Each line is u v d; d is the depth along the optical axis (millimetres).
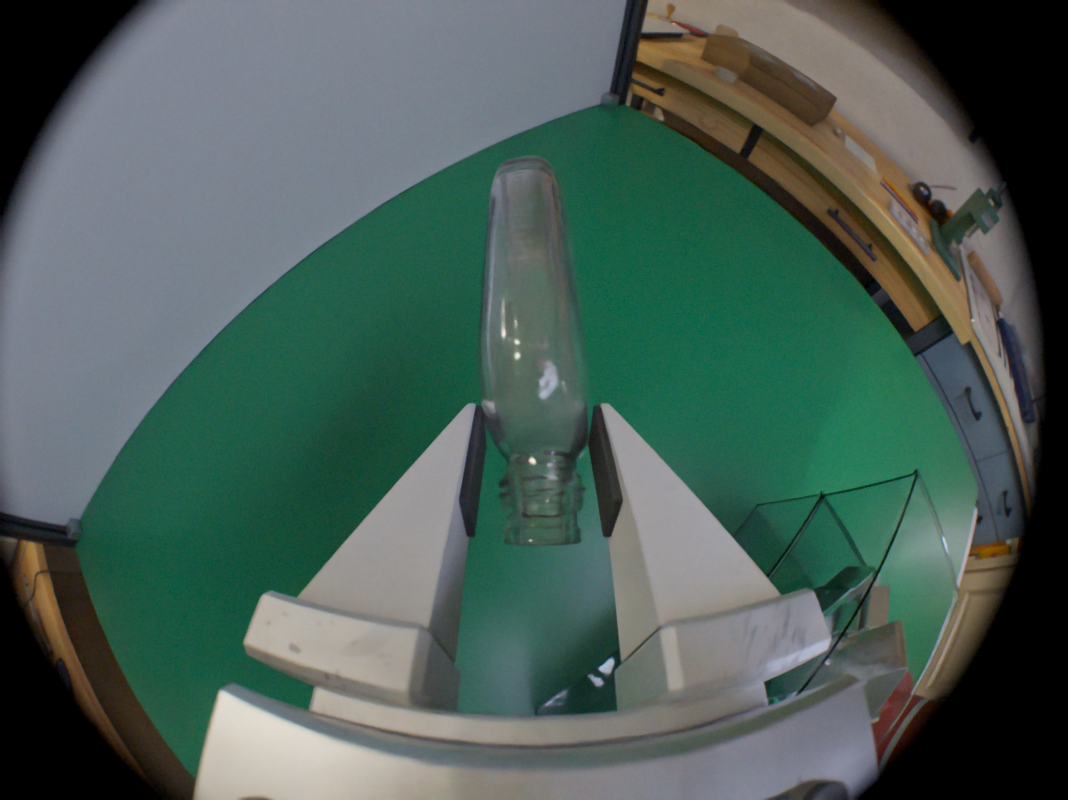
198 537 301
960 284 319
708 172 512
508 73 406
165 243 250
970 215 235
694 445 346
